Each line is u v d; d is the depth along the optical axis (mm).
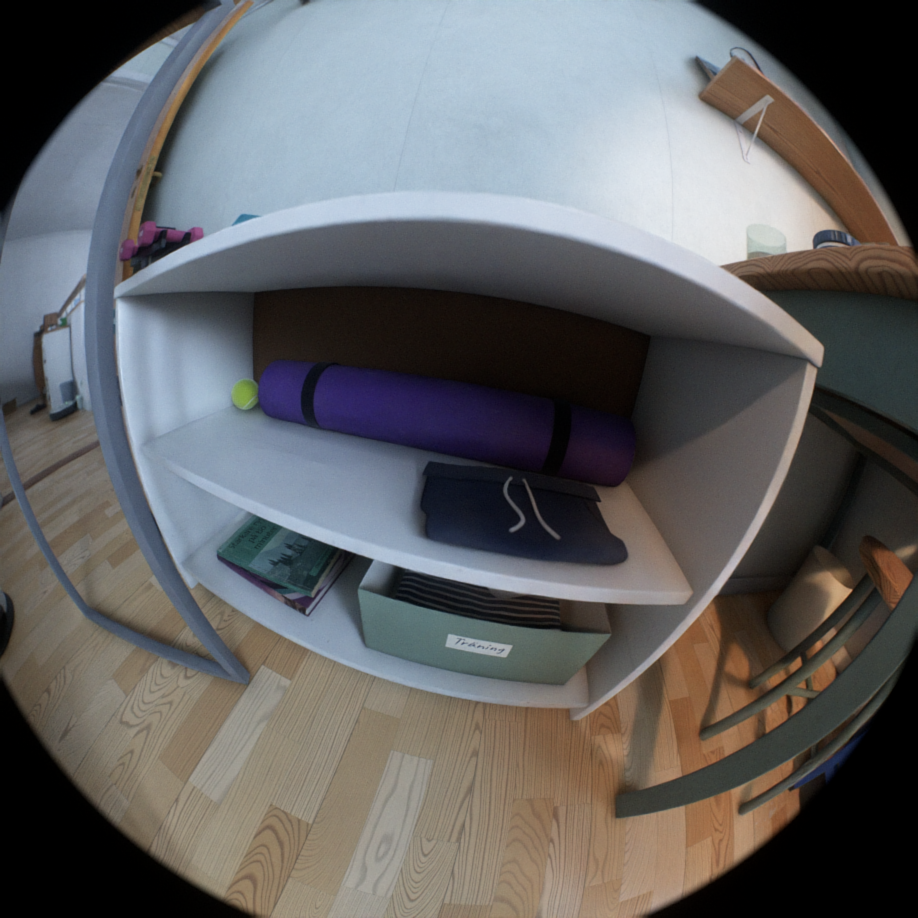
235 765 164
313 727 281
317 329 514
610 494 395
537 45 180
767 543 491
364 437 456
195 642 330
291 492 299
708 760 158
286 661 378
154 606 344
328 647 367
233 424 441
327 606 440
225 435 397
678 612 222
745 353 183
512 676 347
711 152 211
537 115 291
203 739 175
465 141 343
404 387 402
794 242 211
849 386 79
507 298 431
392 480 359
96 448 730
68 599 184
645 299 196
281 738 243
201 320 390
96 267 72
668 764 193
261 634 410
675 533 276
